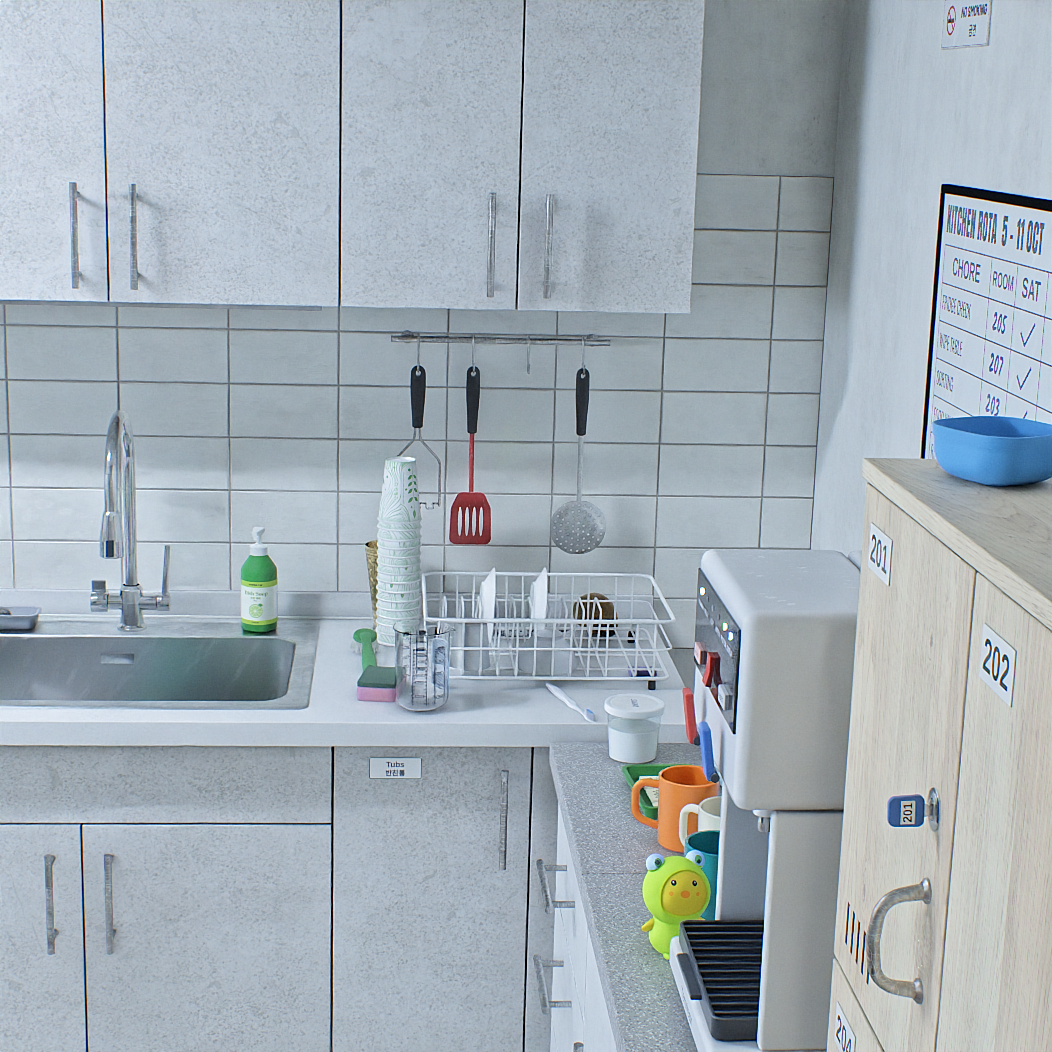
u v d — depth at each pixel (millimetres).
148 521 3482
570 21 3010
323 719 2960
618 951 2180
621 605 3565
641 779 2502
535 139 3048
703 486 3541
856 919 1682
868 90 3188
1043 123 2328
